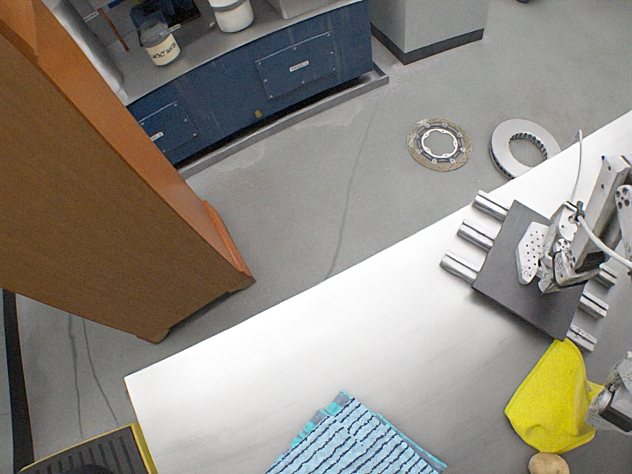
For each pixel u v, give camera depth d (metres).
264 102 1.666
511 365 0.448
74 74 0.592
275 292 1.481
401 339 0.486
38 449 1.314
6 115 0.457
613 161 0.251
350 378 0.475
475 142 1.630
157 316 1.279
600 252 0.328
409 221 1.522
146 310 1.201
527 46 1.861
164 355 1.434
